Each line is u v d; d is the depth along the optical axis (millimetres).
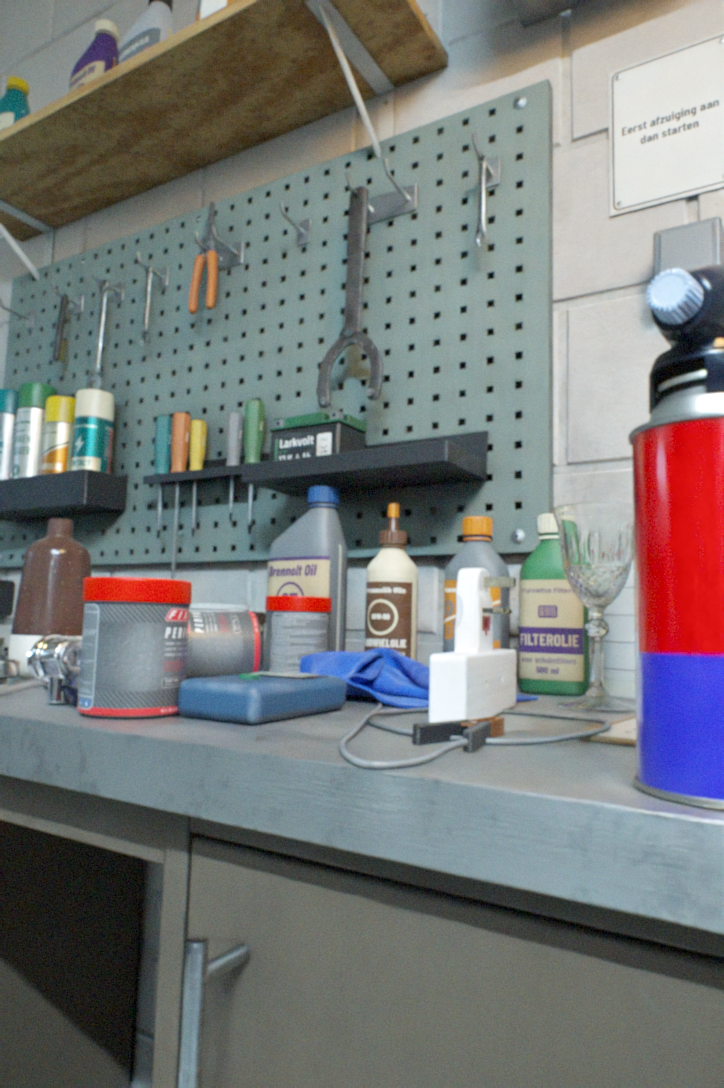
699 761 284
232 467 1053
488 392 933
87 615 499
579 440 864
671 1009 291
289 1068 380
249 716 467
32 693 627
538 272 893
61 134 1185
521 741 419
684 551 296
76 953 1022
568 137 920
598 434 853
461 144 971
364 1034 360
